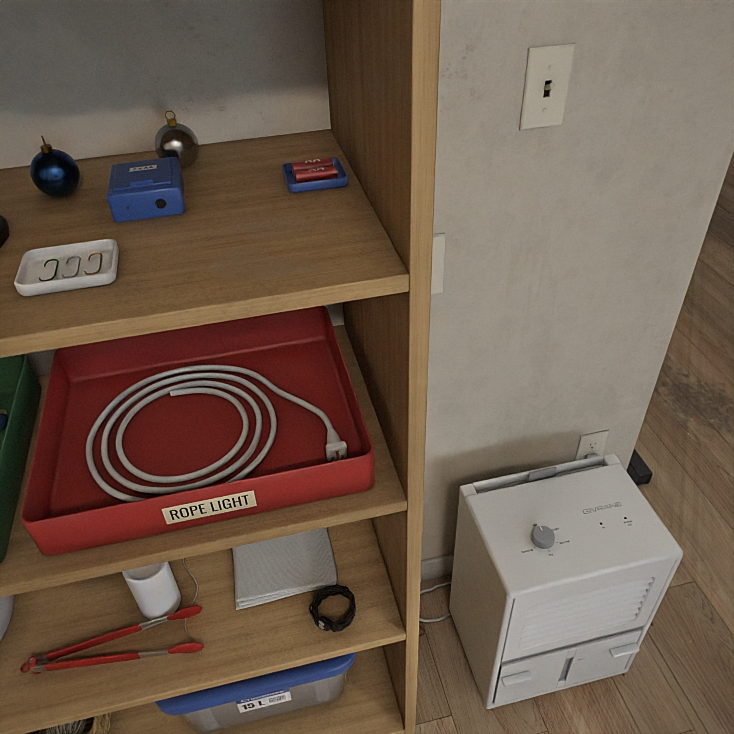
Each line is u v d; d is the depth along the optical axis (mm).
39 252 659
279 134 911
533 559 1179
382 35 571
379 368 873
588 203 1101
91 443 925
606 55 947
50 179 744
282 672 1201
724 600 1640
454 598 1531
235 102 871
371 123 670
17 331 575
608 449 1551
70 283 615
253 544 1194
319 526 833
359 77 687
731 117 1060
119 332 590
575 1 890
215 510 807
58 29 774
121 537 799
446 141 974
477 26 881
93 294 616
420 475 815
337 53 779
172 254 667
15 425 896
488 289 1167
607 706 1458
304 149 865
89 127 849
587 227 1132
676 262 1230
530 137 1001
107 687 1012
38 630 1088
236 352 1081
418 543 907
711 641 1562
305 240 679
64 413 978
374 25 591
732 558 1729
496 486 1332
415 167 555
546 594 1156
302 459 898
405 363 711
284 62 854
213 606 1109
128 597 1128
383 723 1315
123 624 1090
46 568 784
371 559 1168
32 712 987
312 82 877
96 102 832
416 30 487
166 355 1055
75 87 816
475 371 1288
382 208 688
